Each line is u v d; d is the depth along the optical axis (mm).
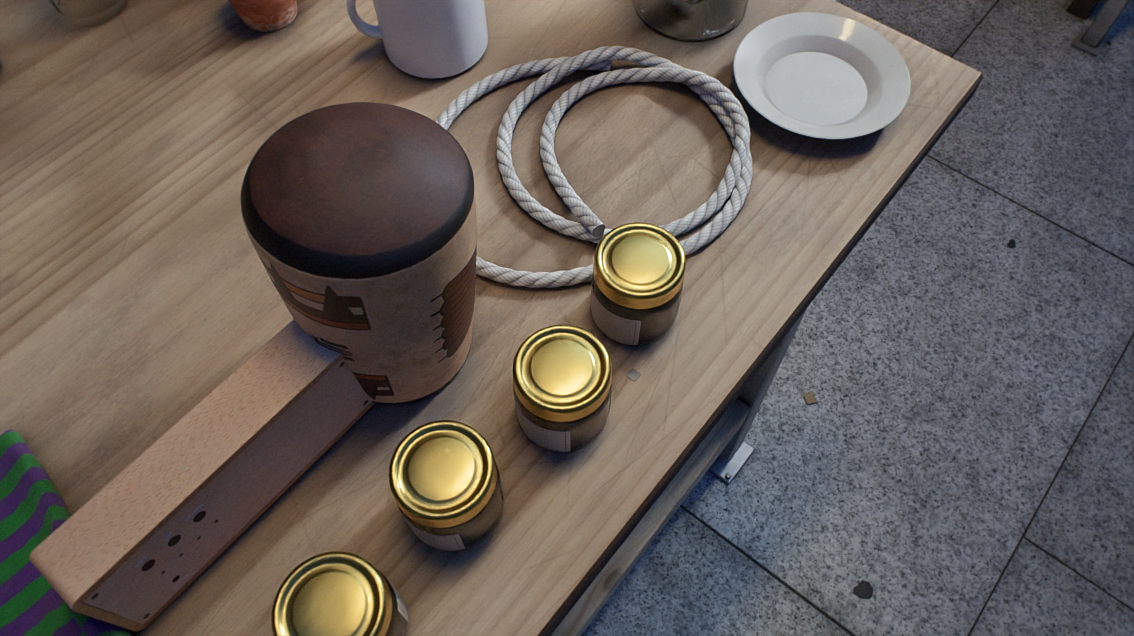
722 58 707
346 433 540
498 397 553
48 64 704
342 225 403
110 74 698
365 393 527
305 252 404
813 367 1513
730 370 562
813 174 646
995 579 1328
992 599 1312
